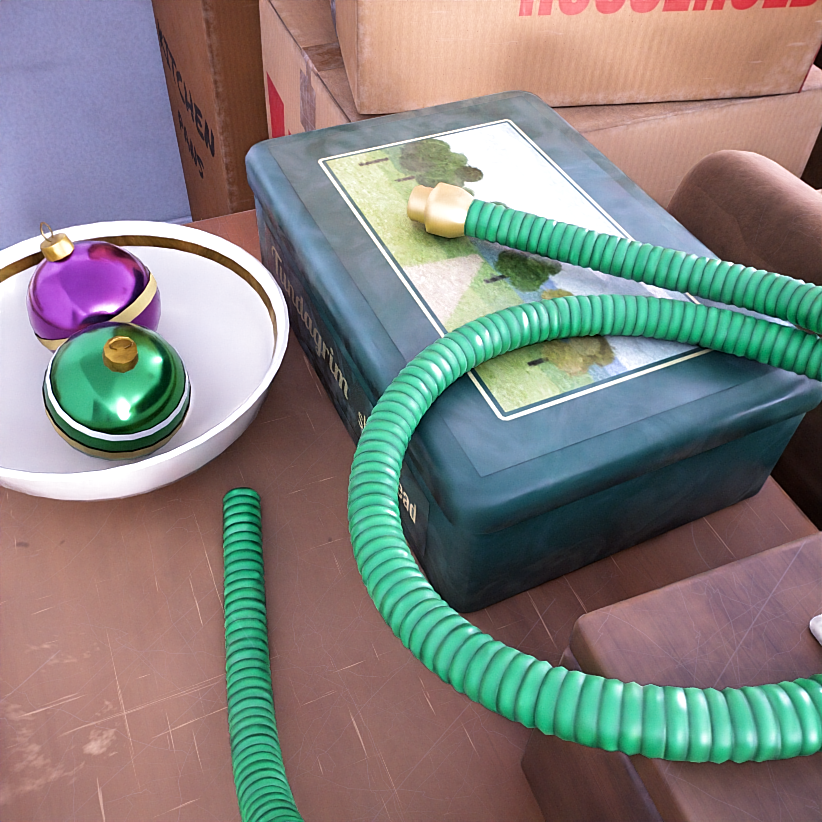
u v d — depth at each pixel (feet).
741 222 1.577
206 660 1.107
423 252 1.245
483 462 0.984
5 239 5.082
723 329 1.083
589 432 1.021
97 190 5.093
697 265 1.125
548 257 1.219
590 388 1.070
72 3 4.319
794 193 1.543
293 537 1.239
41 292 1.252
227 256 1.412
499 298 1.182
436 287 1.193
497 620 1.161
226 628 1.099
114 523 1.245
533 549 1.089
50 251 1.255
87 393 1.118
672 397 1.065
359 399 1.226
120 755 1.022
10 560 1.197
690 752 0.637
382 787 1.008
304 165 1.390
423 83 2.280
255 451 1.345
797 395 1.092
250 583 1.124
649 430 1.027
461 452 0.994
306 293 1.330
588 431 1.022
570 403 1.052
